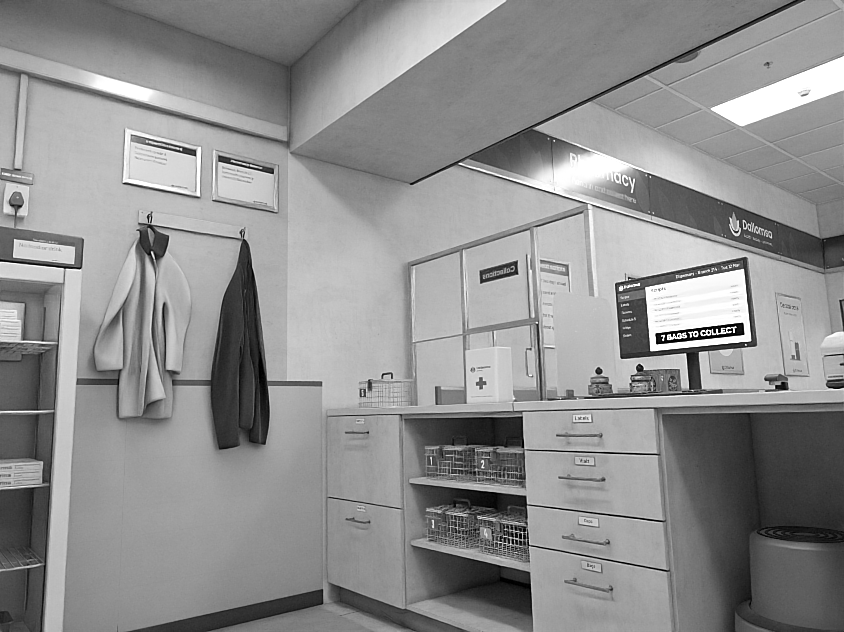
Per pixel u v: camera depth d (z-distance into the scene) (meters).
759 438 2.114
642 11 2.186
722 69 4.659
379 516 2.782
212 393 2.824
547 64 2.506
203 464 2.799
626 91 4.949
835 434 1.944
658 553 1.764
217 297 2.941
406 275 3.660
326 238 3.355
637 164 5.395
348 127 3.009
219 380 2.851
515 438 2.419
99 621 2.471
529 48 2.392
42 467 2.036
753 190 6.792
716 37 2.352
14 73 2.541
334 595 3.109
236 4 2.836
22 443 2.325
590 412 1.972
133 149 2.787
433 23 2.411
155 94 2.849
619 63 2.512
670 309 2.272
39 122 2.574
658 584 1.757
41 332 2.410
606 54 2.446
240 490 2.887
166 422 2.725
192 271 2.884
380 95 2.715
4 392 2.312
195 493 2.761
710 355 5.710
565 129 4.817
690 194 5.866
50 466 2.051
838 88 4.975
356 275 3.443
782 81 4.845
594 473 1.944
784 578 1.655
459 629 2.445
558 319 2.438
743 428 2.102
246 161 3.114
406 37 2.542
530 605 2.566
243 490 2.895
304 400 3.148
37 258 2.026
